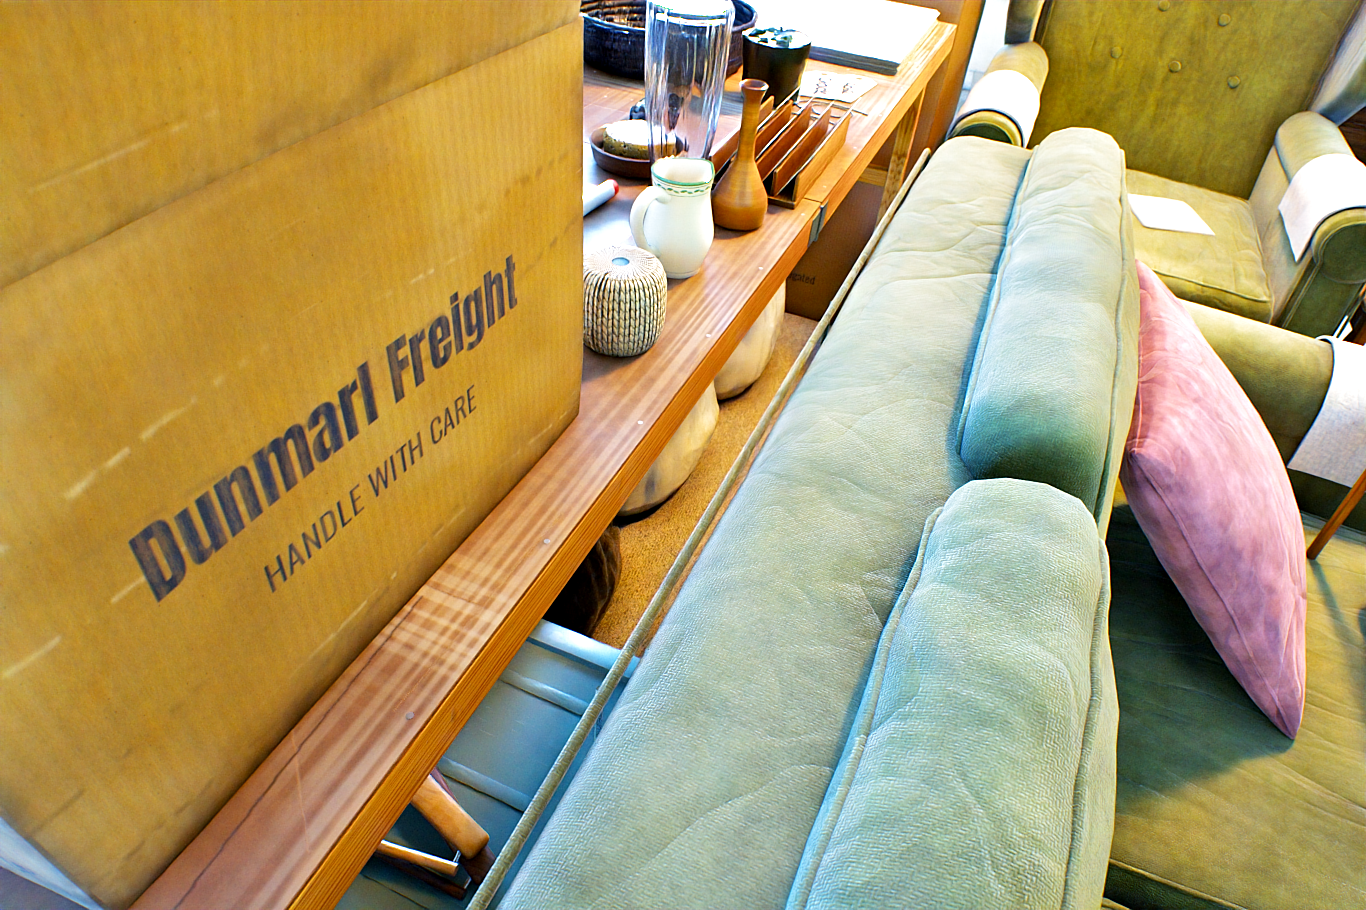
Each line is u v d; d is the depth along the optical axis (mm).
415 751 442
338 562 418
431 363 433
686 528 1573
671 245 774
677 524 1579
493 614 496
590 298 664
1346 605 960
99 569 287
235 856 380
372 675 460
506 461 547
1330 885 711
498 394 507
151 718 331
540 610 545
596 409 647
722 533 497
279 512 366
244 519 348
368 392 395
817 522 492
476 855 818
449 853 831
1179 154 1963
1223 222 1734
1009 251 727
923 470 535
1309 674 885
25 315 235
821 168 1011
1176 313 896
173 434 301
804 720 394
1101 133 899
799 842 352
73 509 271
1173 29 1850
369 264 367
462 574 516
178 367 294
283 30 280
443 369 445
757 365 1827
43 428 252
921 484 526
